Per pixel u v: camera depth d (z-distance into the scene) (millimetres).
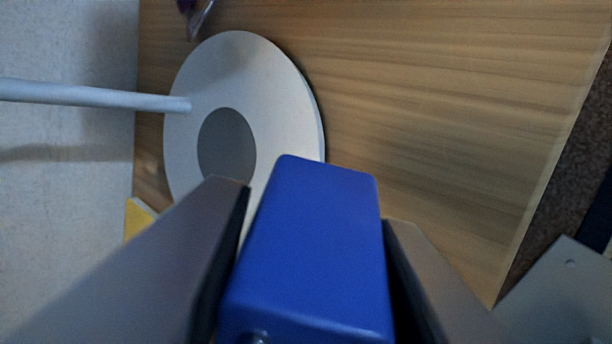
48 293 378
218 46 247
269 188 66
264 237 54
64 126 336
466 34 159
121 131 383
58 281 383
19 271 347
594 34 131
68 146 345
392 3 179
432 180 177
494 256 163
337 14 200
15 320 360
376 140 194
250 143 237
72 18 311
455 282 52
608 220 713
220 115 255
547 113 143
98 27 331
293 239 55
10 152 308
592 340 726
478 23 155
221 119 254
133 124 392
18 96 187
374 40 187
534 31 142
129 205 383
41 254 359
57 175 345
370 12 187
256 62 225
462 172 167
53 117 326
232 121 247
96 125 359
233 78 241
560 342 783
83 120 348
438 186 175
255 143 234
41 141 324
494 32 151
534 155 148
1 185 311
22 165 319
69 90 206
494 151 157
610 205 708
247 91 233
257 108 229
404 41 177
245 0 246
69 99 207
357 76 197
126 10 345
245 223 251
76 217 375
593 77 134
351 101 201
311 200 65
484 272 166
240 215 55
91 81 342
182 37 300
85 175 368
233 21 256
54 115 326
